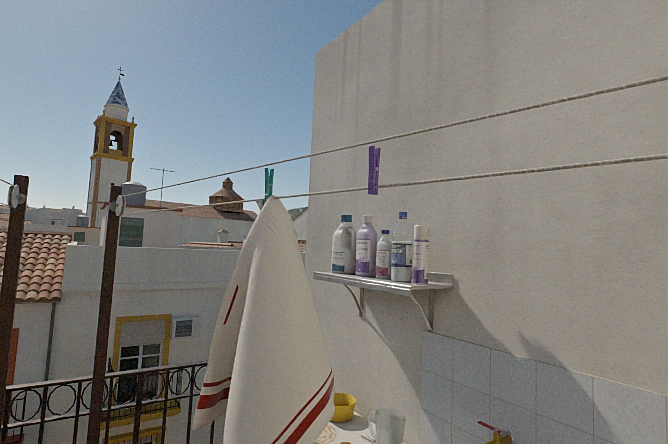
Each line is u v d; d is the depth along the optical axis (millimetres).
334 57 2228
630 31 999
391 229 1699
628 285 957
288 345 637
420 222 1558
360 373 1794
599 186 1029
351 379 1847
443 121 1501
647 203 938
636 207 956
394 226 1685
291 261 694
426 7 1632
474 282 1325
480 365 1269
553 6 1174
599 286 1009
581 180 1067
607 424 962
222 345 765
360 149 1941
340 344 1945
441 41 1545
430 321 1466
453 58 1486
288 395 613
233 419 644
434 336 1439
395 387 1598
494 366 1228
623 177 985
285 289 670
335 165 2123
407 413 1531
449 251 1425
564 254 1088
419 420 1476
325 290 2102
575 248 1066
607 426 961
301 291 682
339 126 2122
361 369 1791
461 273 1372
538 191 1165
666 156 325
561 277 1090
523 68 1240
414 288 1282
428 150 1554
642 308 929
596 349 1003
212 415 756
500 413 1198
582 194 1062
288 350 634
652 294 916
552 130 1146
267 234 707
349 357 1874
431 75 1575
